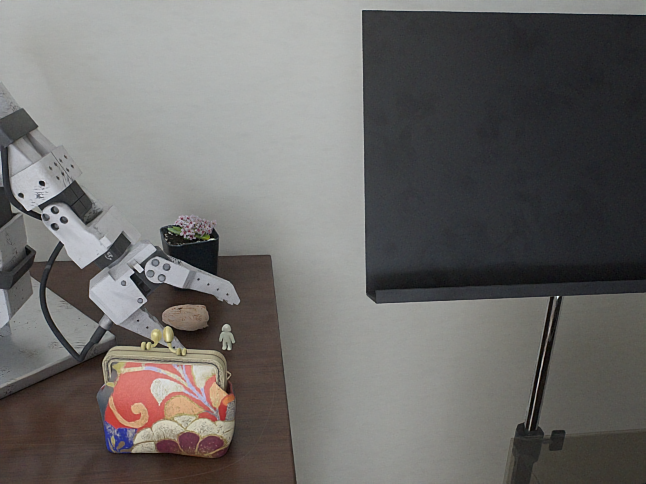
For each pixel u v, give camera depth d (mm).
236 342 604
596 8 726
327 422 917
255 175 755
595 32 616
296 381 881
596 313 899
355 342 868
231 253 792
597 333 914
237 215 772
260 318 644
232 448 476
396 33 592
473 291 571
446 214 610
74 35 669
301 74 714
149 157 730
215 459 466
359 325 858
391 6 697
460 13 598
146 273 535
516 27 606
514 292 576
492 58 605
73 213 509
